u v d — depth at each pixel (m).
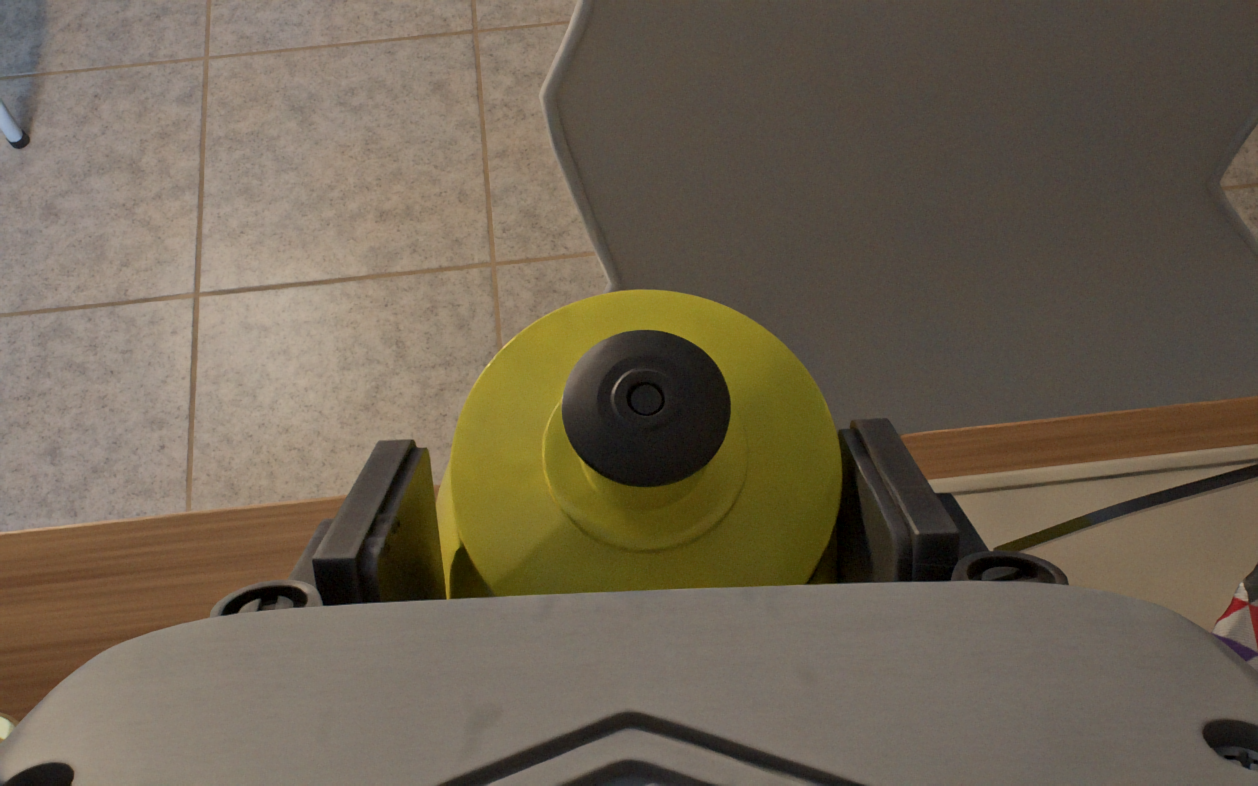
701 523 0.143
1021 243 0.694
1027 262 0.698
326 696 0.082
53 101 1.334
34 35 1.373
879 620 0.087
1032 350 0.693
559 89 0.523
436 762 0.073
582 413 0.130
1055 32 0.581
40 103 1.333
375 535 0.135
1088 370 0.686
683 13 0.512
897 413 0.683
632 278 0.650
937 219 0.684
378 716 0.079
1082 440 0.355
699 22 0.521
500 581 0.145
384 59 1.349
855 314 0.696
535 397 0.153
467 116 1.314
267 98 1.330
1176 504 0.344
